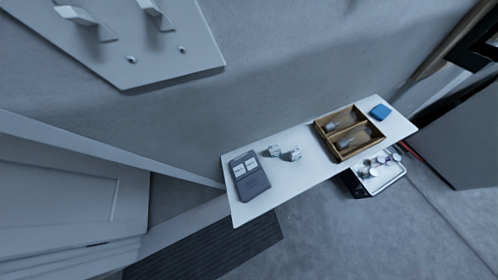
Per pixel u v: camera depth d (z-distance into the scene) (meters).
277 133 0.356
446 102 1.483
